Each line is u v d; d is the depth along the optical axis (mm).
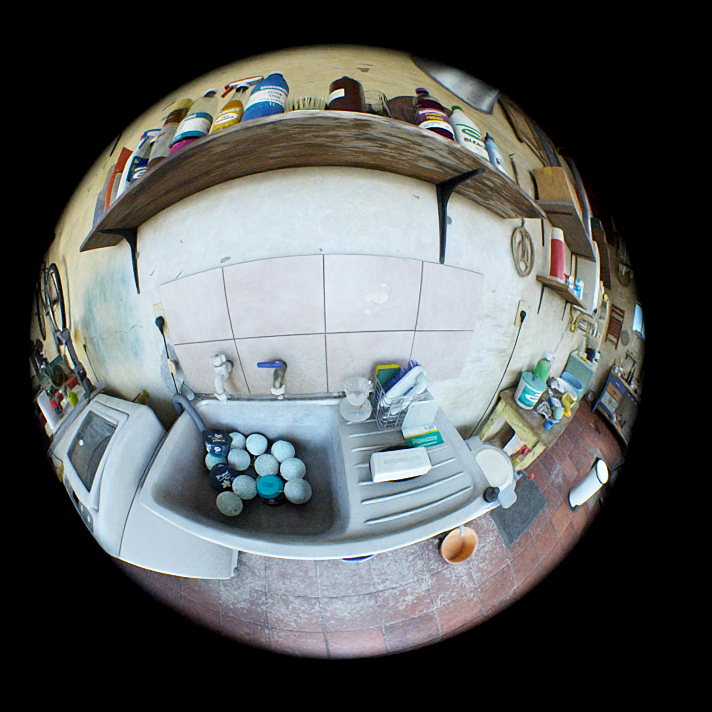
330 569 463
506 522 420
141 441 266
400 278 425
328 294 431
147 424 313
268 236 358
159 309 380
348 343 496
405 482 310
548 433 363
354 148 202
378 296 443
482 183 201
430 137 120
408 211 350
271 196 308
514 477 376
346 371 538
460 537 496
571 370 775
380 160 241
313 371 528
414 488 292
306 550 175
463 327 508
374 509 262
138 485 181
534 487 516
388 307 459
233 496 334
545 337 611
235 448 486
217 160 159
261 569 402
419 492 281
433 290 445
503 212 288
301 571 438
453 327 504
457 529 513
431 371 575
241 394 545
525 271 415
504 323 530
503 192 187
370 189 320
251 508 354
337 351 504
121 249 237
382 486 309
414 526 210
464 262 418
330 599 266
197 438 446
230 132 93
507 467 420
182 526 143
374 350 514
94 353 365
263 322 446
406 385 434
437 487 281
